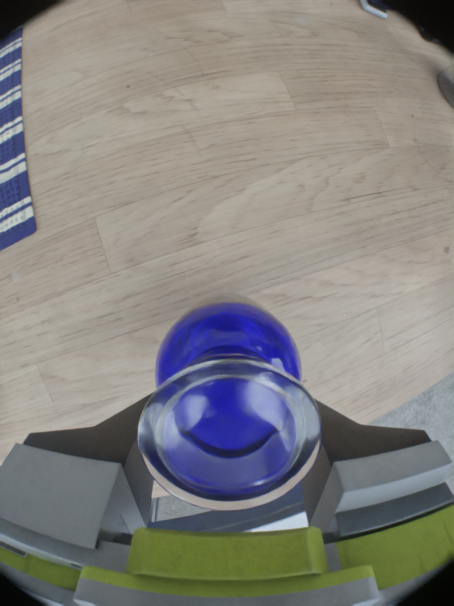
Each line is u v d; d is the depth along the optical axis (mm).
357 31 192
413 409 1265
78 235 195
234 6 179
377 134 208
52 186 188
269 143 201
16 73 165
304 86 197
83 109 183
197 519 299
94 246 198
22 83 170
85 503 57
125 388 211
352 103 203
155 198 198
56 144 184
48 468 66
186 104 191
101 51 175
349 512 63
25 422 206
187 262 206
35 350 201
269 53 190
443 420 1311
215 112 194
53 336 202
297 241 212
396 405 239
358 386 231
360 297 222
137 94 186
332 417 99
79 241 196
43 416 207
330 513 66
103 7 166
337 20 189
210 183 201
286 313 217
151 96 187
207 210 203
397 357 233
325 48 193
